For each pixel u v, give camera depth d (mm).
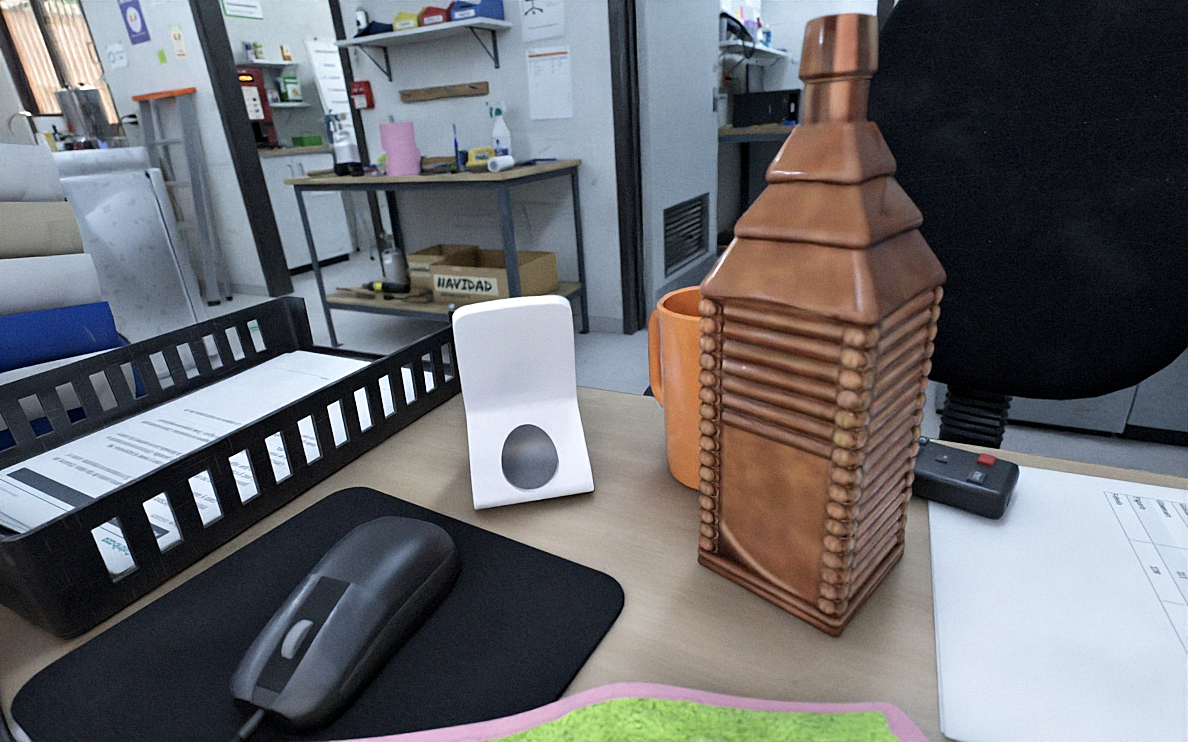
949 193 813
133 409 534
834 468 244
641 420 476
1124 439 1764
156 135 3974
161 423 505
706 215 3439
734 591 301
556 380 384
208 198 3808
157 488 322
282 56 4516
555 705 233
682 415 364
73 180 2348
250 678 248
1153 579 289
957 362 857
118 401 523
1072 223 737
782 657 264
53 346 542
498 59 2679
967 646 261
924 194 829
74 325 552
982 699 238
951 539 324
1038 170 752
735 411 274
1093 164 718
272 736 241
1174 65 661
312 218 4642
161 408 534
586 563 327
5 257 509
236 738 232
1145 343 713
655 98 2657
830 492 247
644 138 2660
